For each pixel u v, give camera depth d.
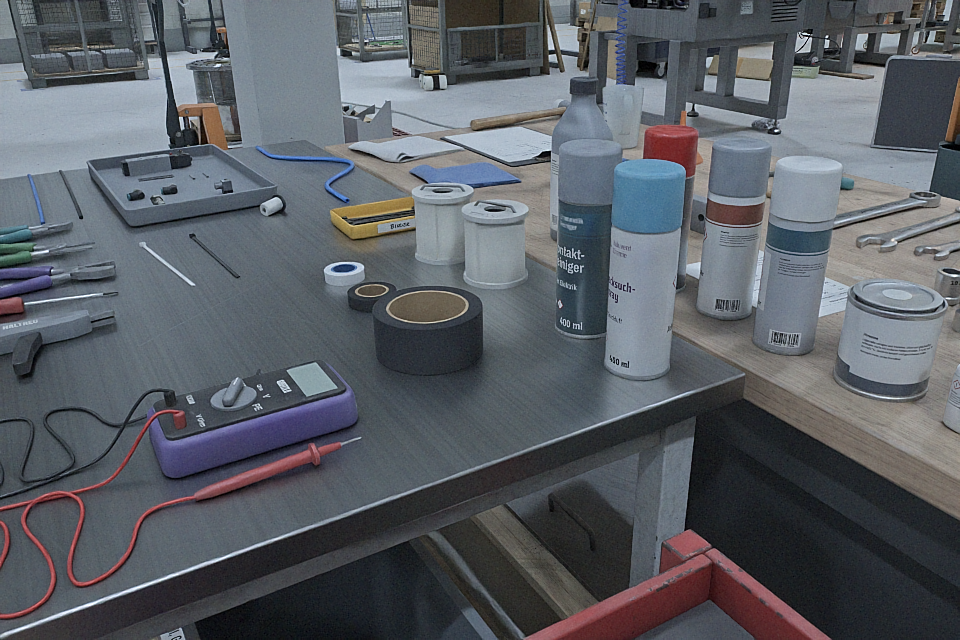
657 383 0.773
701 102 6.497
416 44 8.804
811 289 0.833
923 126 5.322
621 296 0.754
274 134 1.849
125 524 0.596
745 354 0.868
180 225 1.255
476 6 9.164
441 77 8.105
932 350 0.758
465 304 0.832
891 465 0.717
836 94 7.494
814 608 0.953
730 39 5.419
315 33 1.817
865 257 1.127
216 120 4.733
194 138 4.773
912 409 0.759
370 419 0.723
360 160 1.710
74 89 8.694
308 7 1.789
